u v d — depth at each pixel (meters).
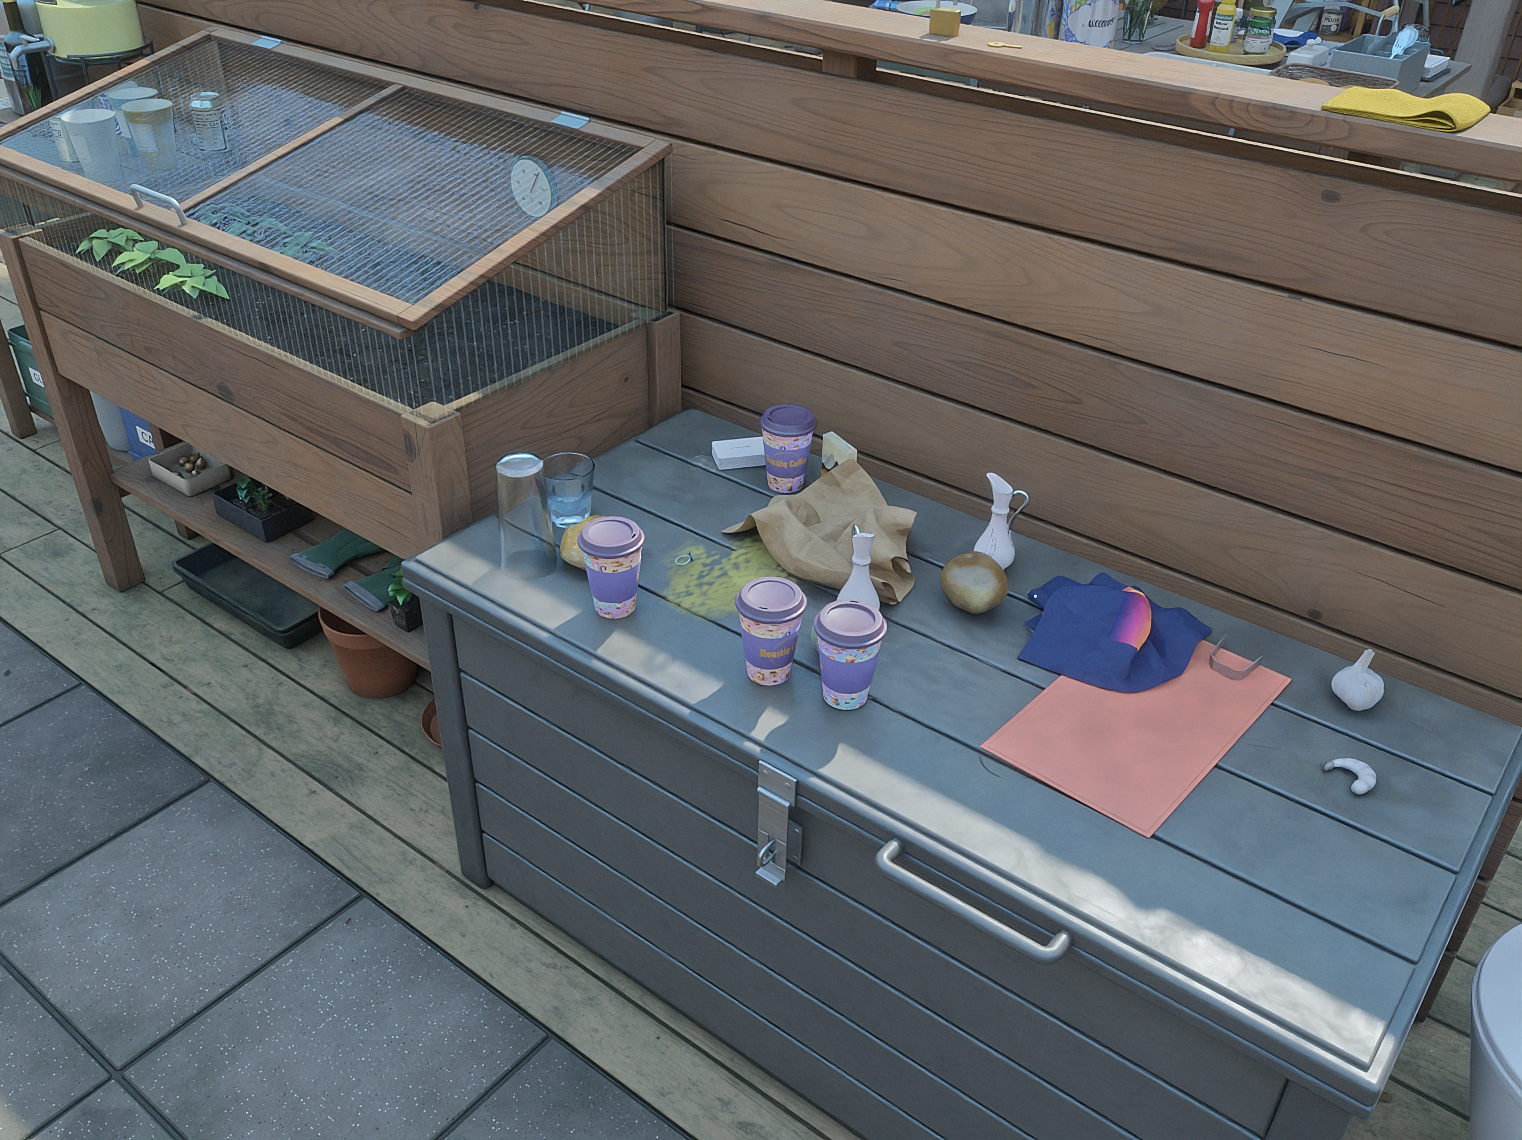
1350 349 1.577
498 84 2.281
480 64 2.287
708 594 1.750
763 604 1.537
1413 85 3.604
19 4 2.816
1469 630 1.636
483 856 2.100
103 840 2.222
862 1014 1.631
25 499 3.127
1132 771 1.474
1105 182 1.676
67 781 2.336
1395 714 1.569
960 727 1.535
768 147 1.982
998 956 1.422
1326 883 1.343
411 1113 1.808
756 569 1.801
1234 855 1.373
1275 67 3.820
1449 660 1.669
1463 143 1.390
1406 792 1.457
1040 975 1.393
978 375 1.925
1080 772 1.471
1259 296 1.617
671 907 1.811
